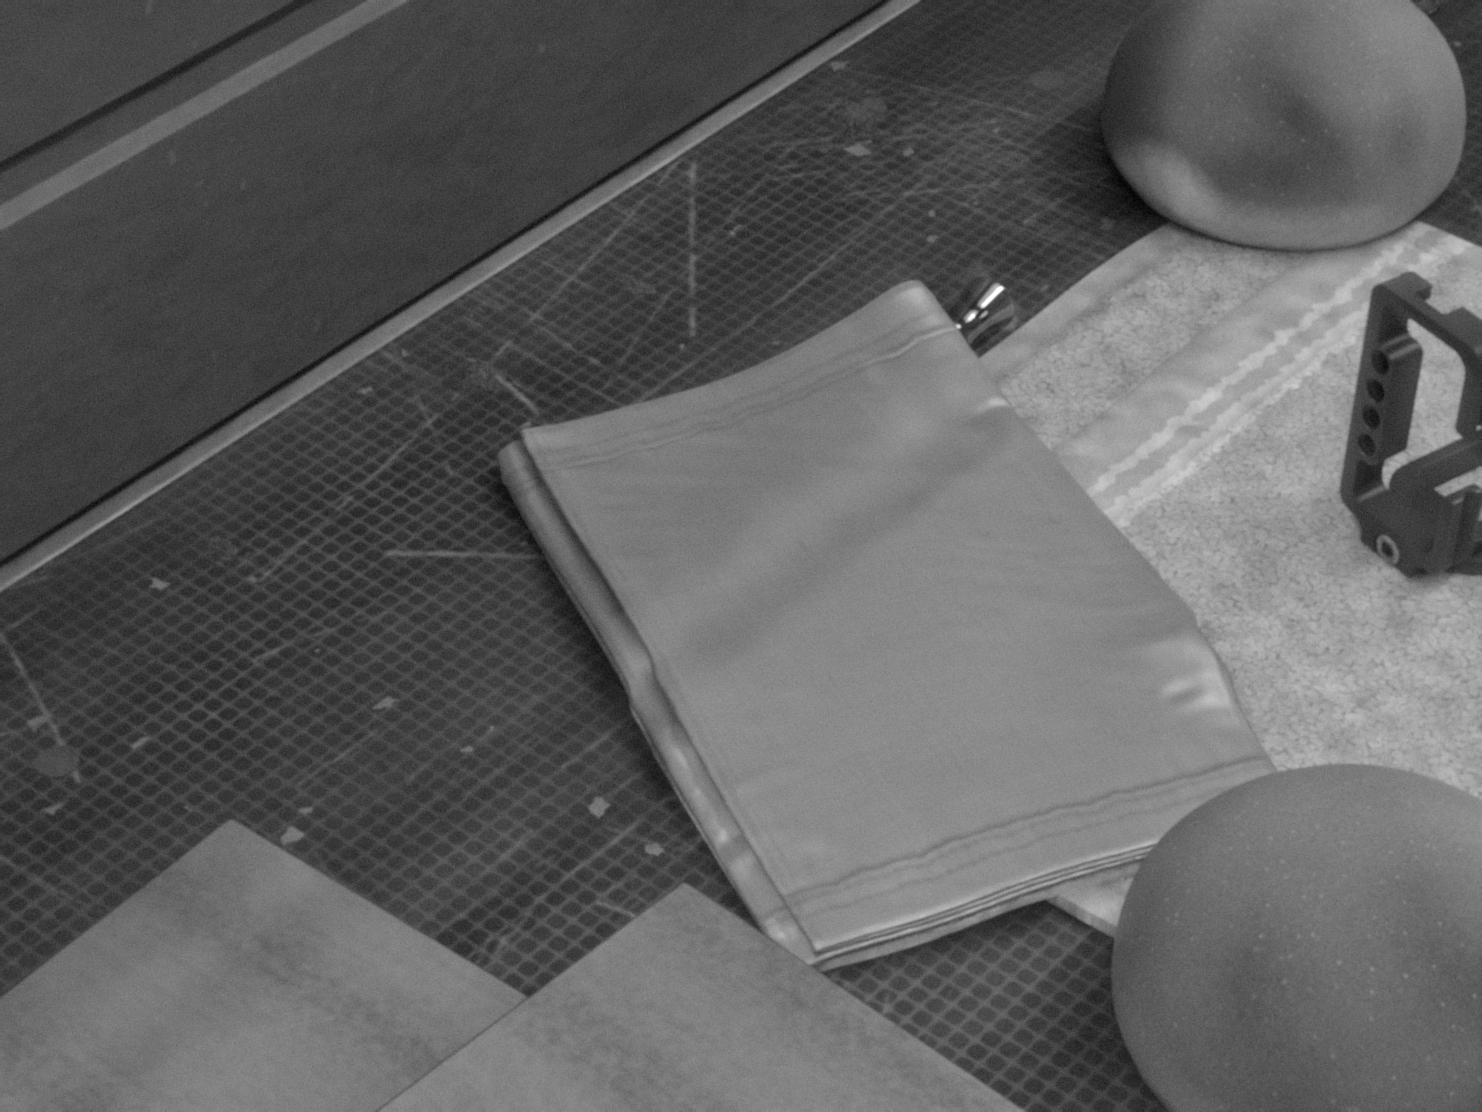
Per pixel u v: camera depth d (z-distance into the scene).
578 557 0.898
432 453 0.946
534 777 0.851
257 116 0.908
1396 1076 0.725
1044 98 1.084
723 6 1.052
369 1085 0.747
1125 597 0.877
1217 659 0.857
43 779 0.848
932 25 1.115
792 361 0.954
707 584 0.883
